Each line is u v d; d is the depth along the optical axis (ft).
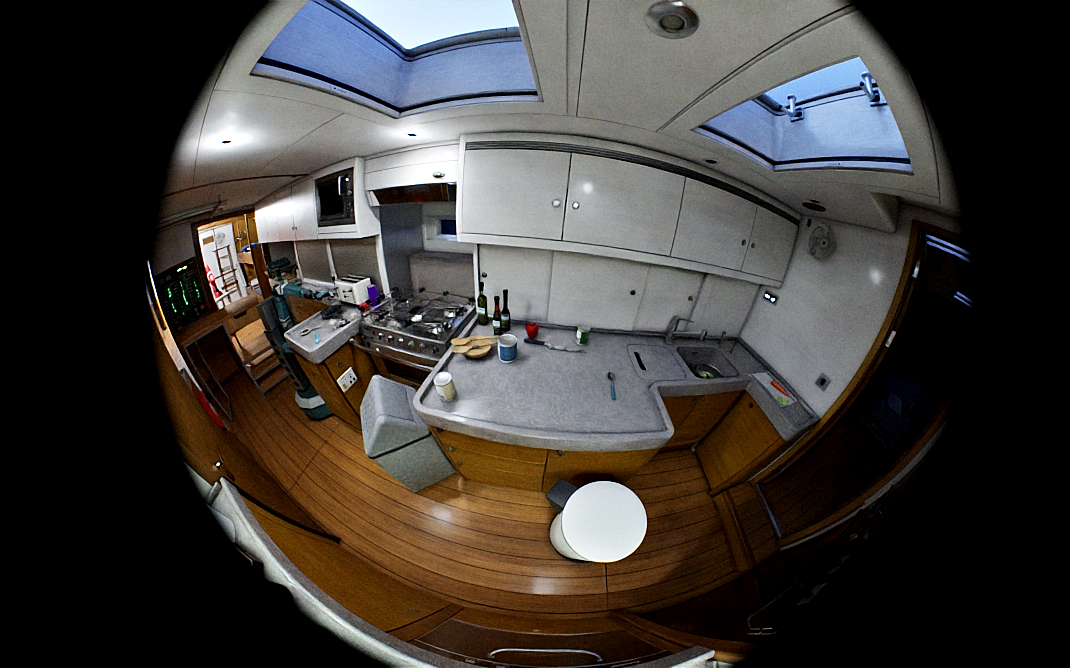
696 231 3.007
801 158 1.181
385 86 1.206
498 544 2.085
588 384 3.030
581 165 2.723
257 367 2.276
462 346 3.212
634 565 1.714
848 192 0.880
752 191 2.612
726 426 3.303
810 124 0.878
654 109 1.451
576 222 3.066
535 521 2.661
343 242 3.926
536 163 2.729
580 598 1.155
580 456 2.314
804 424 1.669
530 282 4.221
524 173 2.791
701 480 3.308
